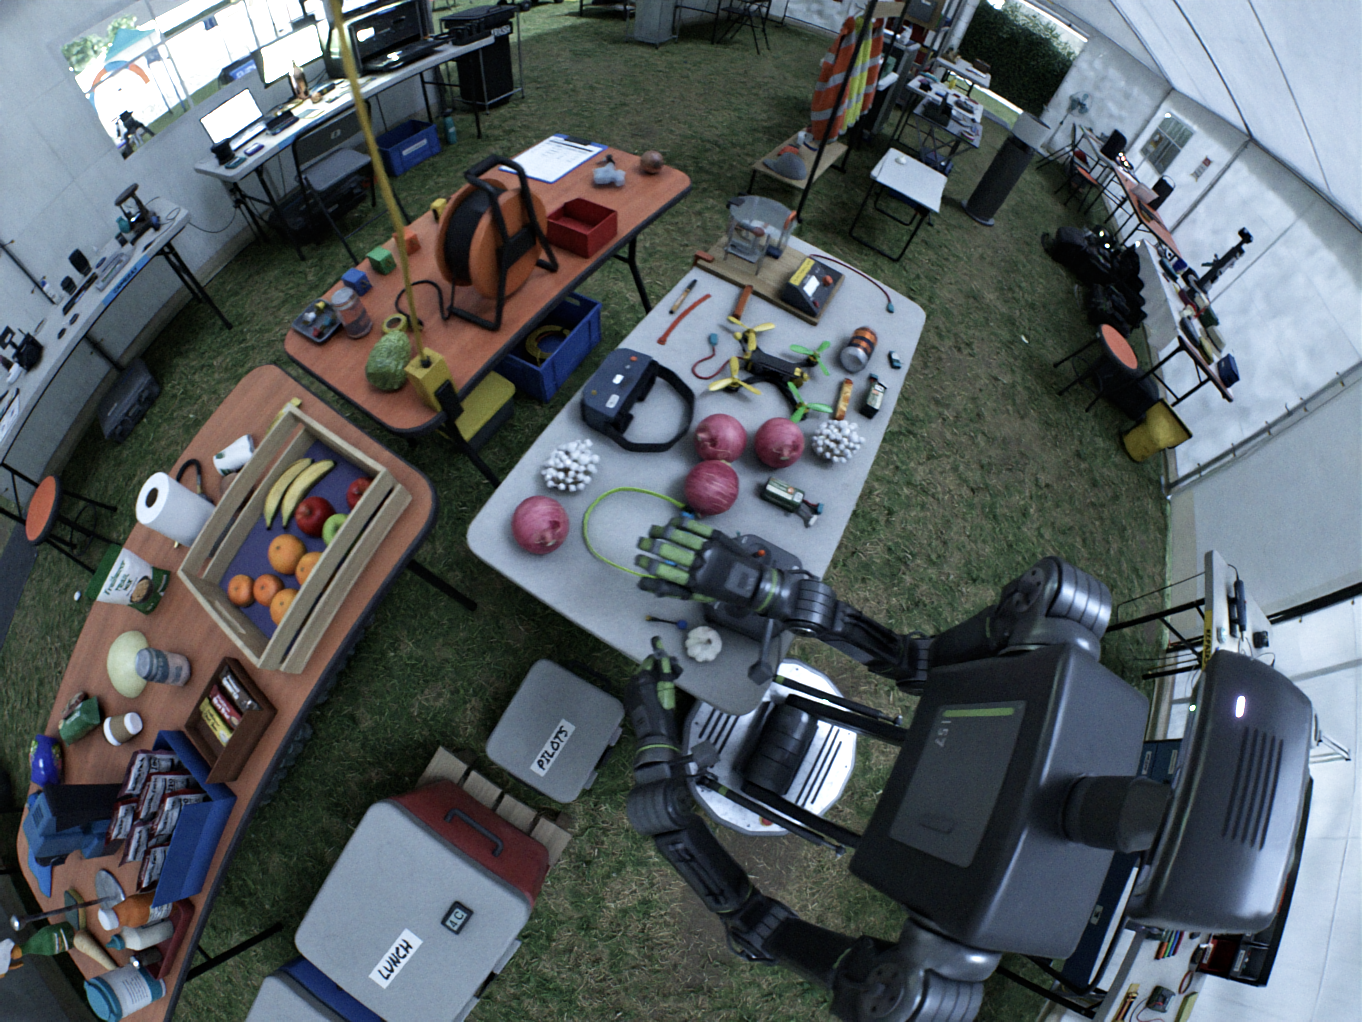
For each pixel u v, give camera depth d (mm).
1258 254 1414
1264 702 136
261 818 1077
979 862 291
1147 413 1970
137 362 1451
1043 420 2133
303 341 926
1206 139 1869
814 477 940
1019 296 2549
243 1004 728
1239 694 152
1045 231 3086
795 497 874
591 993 1058
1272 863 82
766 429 870
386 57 1597
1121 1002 510
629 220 1176
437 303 1000
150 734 557
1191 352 1595
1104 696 324
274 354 1732
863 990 294
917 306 1196
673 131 2725
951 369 2144
